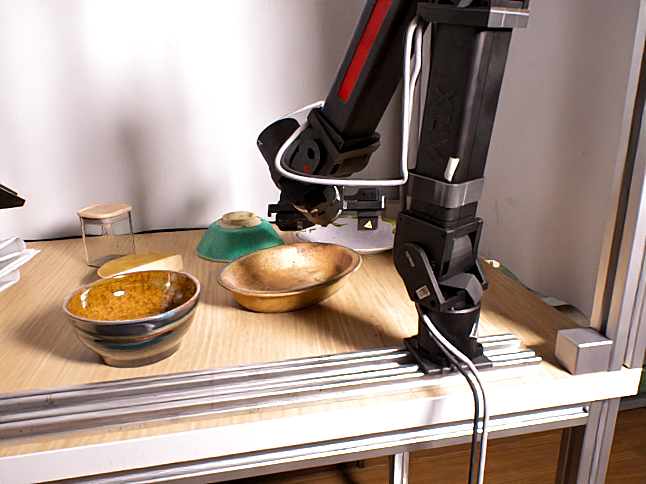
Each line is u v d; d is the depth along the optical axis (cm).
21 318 71.6
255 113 106.4
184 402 49.4
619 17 59.5
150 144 104.4
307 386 51.5
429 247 51.0
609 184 62.7
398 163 114.5
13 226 104.0
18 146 99.1
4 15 92.4
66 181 103.4
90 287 64.0
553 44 69.3
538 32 73.1
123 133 101.9
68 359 61.2
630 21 57.8
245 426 49.6
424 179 49.7
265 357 60.7
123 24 96.9
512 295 75.5
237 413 50.4
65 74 97.4
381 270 85.7
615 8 59.9
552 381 55.3
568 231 70.6
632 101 50.4
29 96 97.2
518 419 58.3
